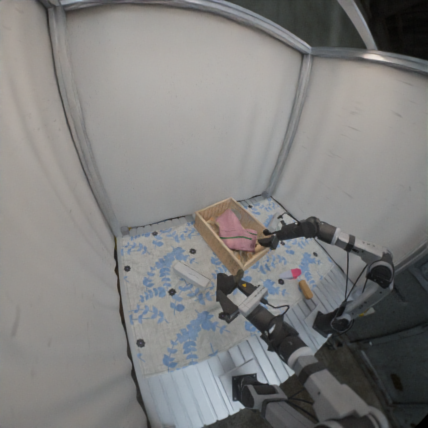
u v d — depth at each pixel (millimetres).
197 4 233
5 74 102
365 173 360
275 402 110
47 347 106
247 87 496
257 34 344
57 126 305
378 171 301
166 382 268
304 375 97
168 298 511
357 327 458
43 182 230
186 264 630
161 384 264
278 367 260
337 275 473
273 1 451
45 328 121
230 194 892
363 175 371
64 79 282
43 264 184
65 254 256
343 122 402
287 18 545
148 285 552
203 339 383
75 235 330
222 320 432
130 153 539
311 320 352
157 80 406
